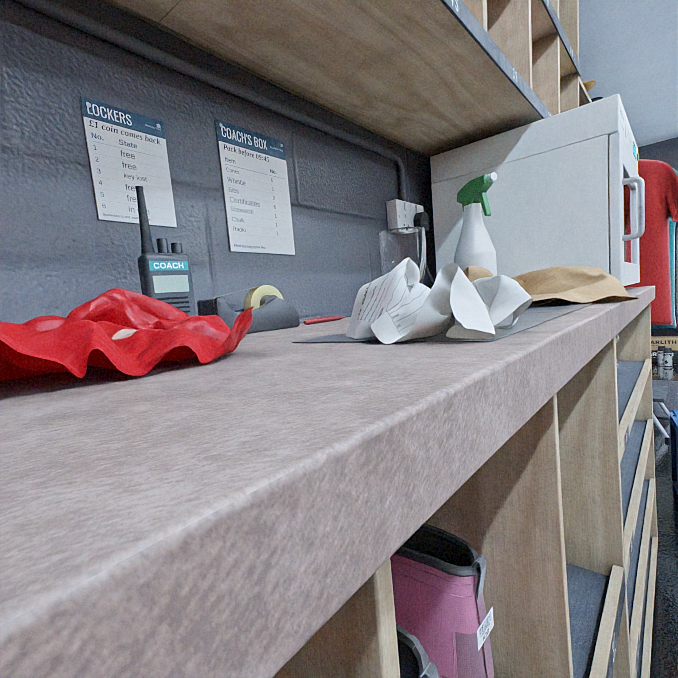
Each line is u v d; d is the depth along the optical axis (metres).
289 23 0.606
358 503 0.105
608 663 0.494
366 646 0.166
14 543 0.068
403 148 1.129
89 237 0.524
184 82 0.628
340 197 0.915
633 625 0.793
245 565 0.077
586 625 0.569
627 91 3.173
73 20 0.502
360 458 0.105
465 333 0.292
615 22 2.320
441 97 0.868
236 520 0.076
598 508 0.654
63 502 0.081
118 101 0.555
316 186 0.854
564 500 0.684
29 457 0.112
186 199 0.627
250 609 0.078
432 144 1.130
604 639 0.521
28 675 0.052
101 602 0.058
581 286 0.672
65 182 0.505
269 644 0.082
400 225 1.052
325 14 0.594
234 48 0.651
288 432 0.112
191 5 0.558
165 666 0.065
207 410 0.146
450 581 0.365
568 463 0.673
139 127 0.572
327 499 0.095
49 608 0.054
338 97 0.828
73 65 0.516
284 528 0.085
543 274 0.719
